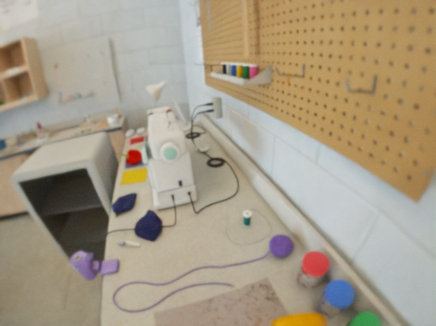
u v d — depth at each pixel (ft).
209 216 2.219
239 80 1.735
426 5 0.454
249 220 2.011
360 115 0.968
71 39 4.667
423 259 0.730
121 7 4.774
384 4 0.624
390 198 0.946
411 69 0.623
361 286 1.078
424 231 0.736
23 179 2.478
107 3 4.565
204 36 3.333
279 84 1.653
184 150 2.088
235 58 2.359
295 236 1.849
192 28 4.416
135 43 5.425
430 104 0.582
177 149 1.962
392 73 0.719
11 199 4.822
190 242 1.906
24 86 4.641
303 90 1.384
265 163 2.464
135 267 1.643
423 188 0.672
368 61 0.825
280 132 2.001
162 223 2.147
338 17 0.898
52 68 4.742
